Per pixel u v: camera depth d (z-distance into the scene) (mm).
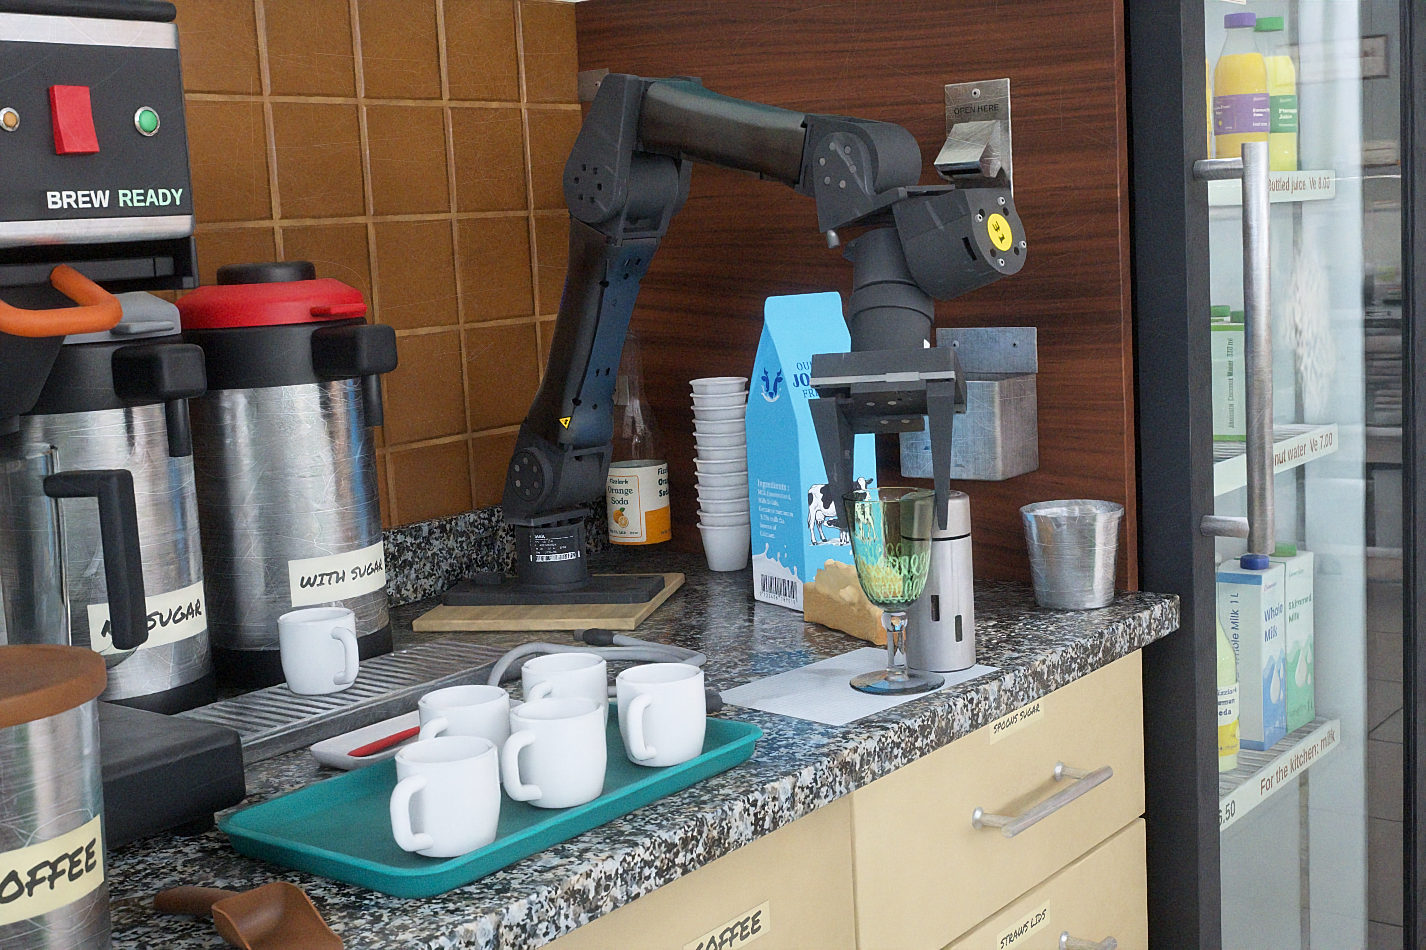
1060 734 1425
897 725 1169
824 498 1518
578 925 930
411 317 1675
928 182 1607
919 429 1284
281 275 1355
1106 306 1518
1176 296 1506
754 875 1109
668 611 1557
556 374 1520
